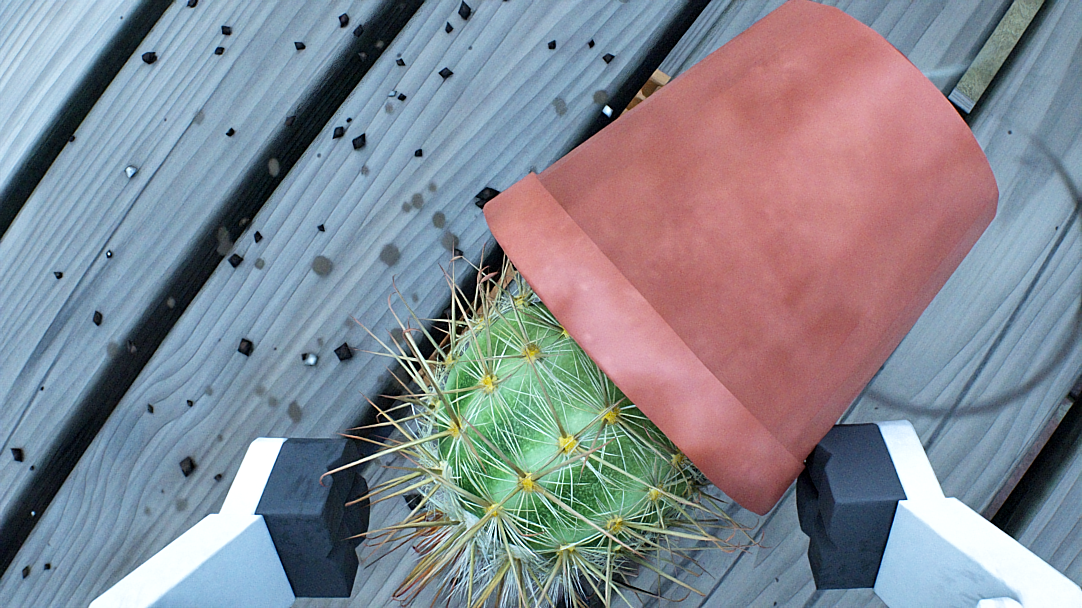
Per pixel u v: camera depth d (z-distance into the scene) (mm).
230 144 230
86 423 236
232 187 229
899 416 194
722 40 212
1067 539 184
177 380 225
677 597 198
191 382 224
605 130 113
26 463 230
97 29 243
